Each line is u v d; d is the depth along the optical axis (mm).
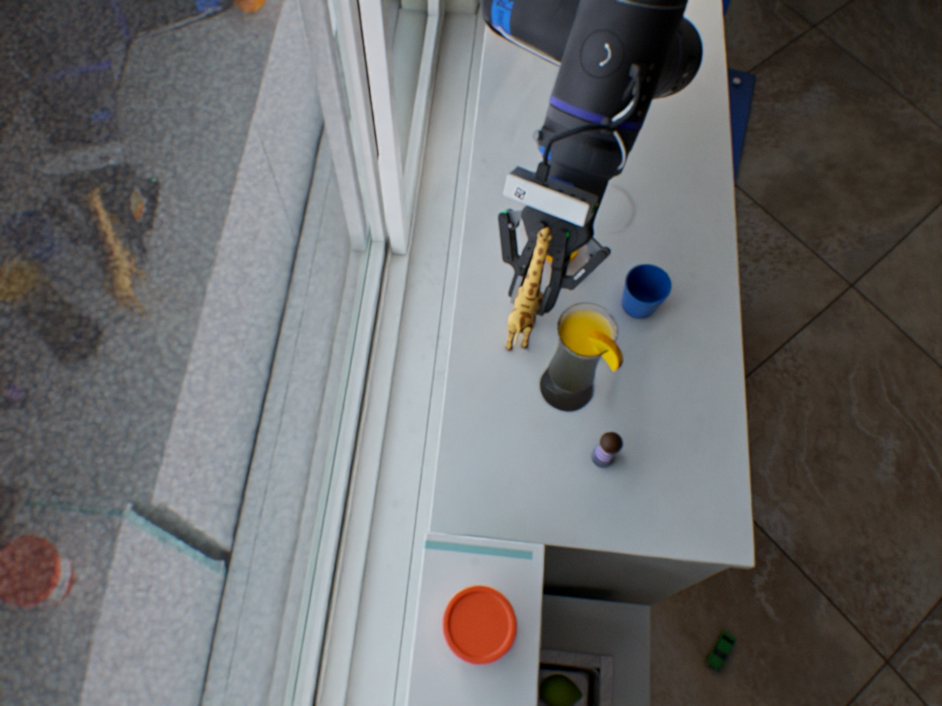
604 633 1084
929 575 1600
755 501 1667
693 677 1522
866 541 1632
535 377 918
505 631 694
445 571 768
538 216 865
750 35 2222
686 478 869
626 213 1014
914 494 1673
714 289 968
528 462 875
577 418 897
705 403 906
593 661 1067
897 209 1979
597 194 826
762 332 1833
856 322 1845
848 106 2118
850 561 1615
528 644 741
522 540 840
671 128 1072
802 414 1749
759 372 1790
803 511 1659
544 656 1069
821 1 2288
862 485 1682
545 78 1108
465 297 962
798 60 2185
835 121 2095
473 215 1012
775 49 2201
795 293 1876
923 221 1965
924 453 1711
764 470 1695
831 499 1669
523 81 1105
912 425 1739
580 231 851
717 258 987
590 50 751
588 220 782
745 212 1971
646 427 893
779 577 1602
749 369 1793
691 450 883
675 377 919
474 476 868
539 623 749
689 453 881
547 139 802
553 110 797
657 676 1523
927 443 1721
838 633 1555
